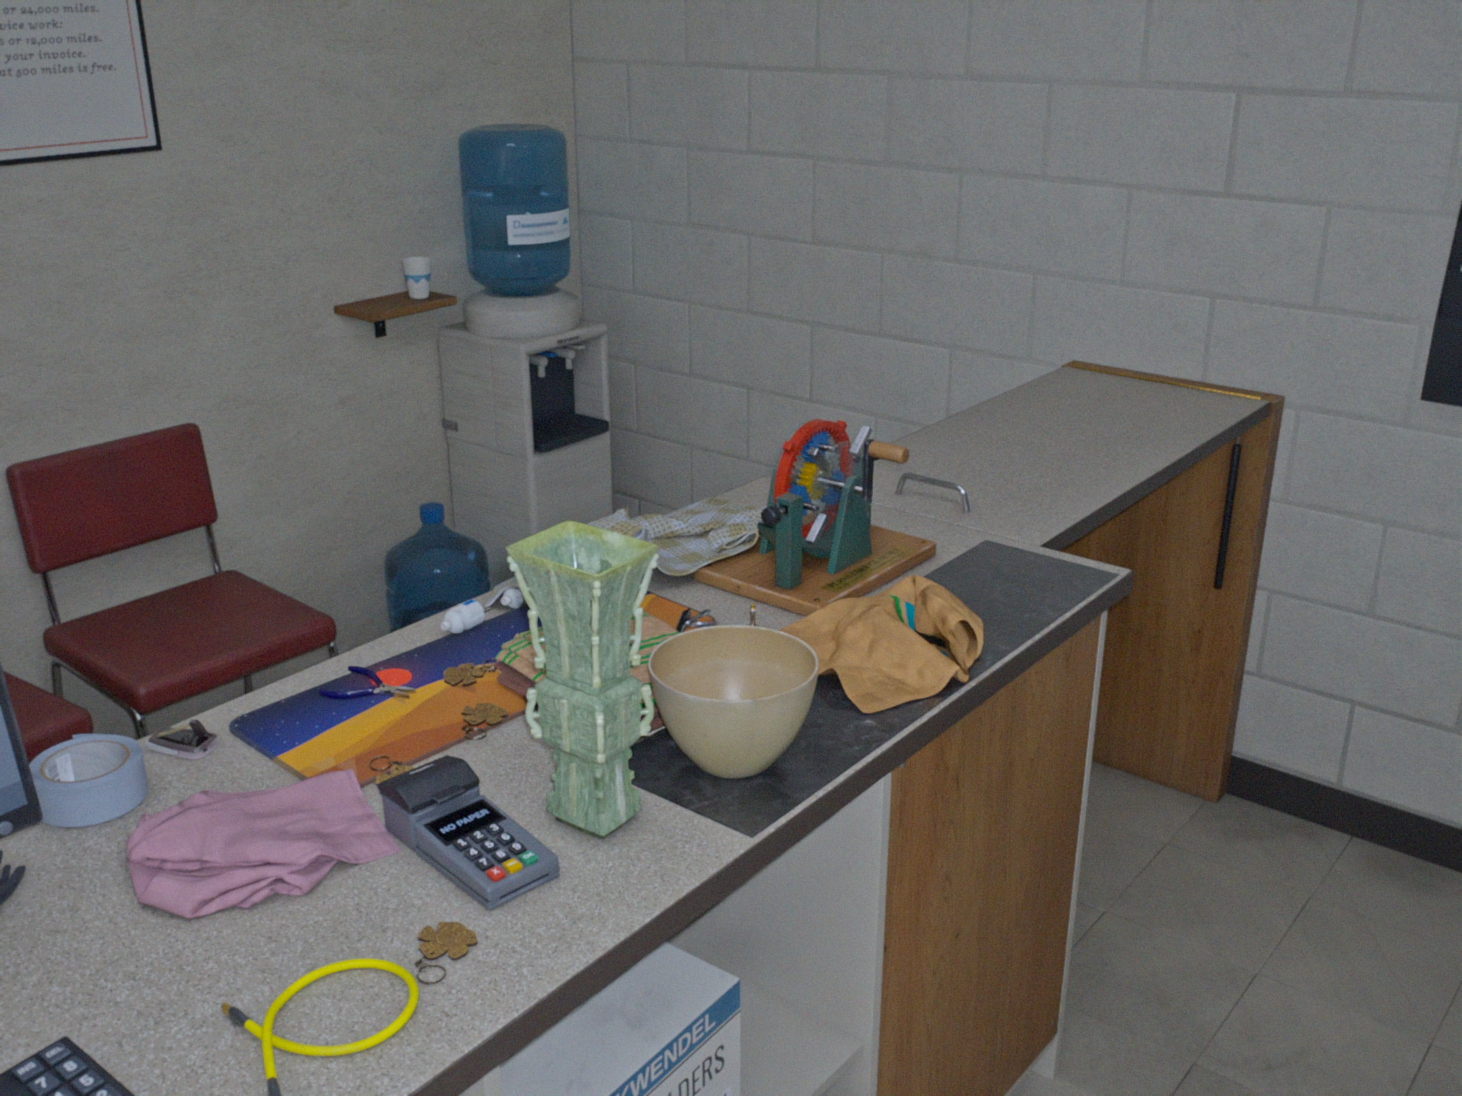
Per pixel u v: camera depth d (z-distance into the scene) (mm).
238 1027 1161
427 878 1352
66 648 2879
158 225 3031
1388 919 2813
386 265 3521
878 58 3259
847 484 1962
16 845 1405
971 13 3089
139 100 2929
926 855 1800
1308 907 2849
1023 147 3100
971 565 2064
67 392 2960
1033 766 2011
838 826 1724
